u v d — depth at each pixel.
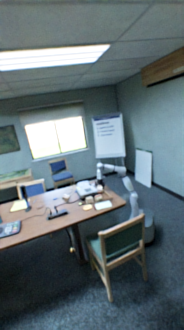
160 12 1.336
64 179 4.095
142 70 3.201
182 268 1.939
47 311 1.738
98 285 1.911
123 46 1.927
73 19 1.226
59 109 4.269
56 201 2.381
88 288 1.897
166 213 2.937
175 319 1.499
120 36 1.640
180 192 3.221
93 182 2.819
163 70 2.726
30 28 1.246
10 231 1.816
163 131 3.271
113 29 1.482
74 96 4.354
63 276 2.094
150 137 3.694
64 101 4.308
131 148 4.583
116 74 3.384
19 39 1.376
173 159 3.193
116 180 4.672
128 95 4.123
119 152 3.988
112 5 1.141
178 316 1.516
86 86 4.188
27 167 4.370
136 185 4.172
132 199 2.381
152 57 2.595
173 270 1.933
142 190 3.875
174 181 3.306
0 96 3.580
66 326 1.585
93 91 4.468
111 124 3.954
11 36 1.310
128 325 1.514
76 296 1.834
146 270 1.837
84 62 2.237
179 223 2.648
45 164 4.488
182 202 3.170
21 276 2.195
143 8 1.240
